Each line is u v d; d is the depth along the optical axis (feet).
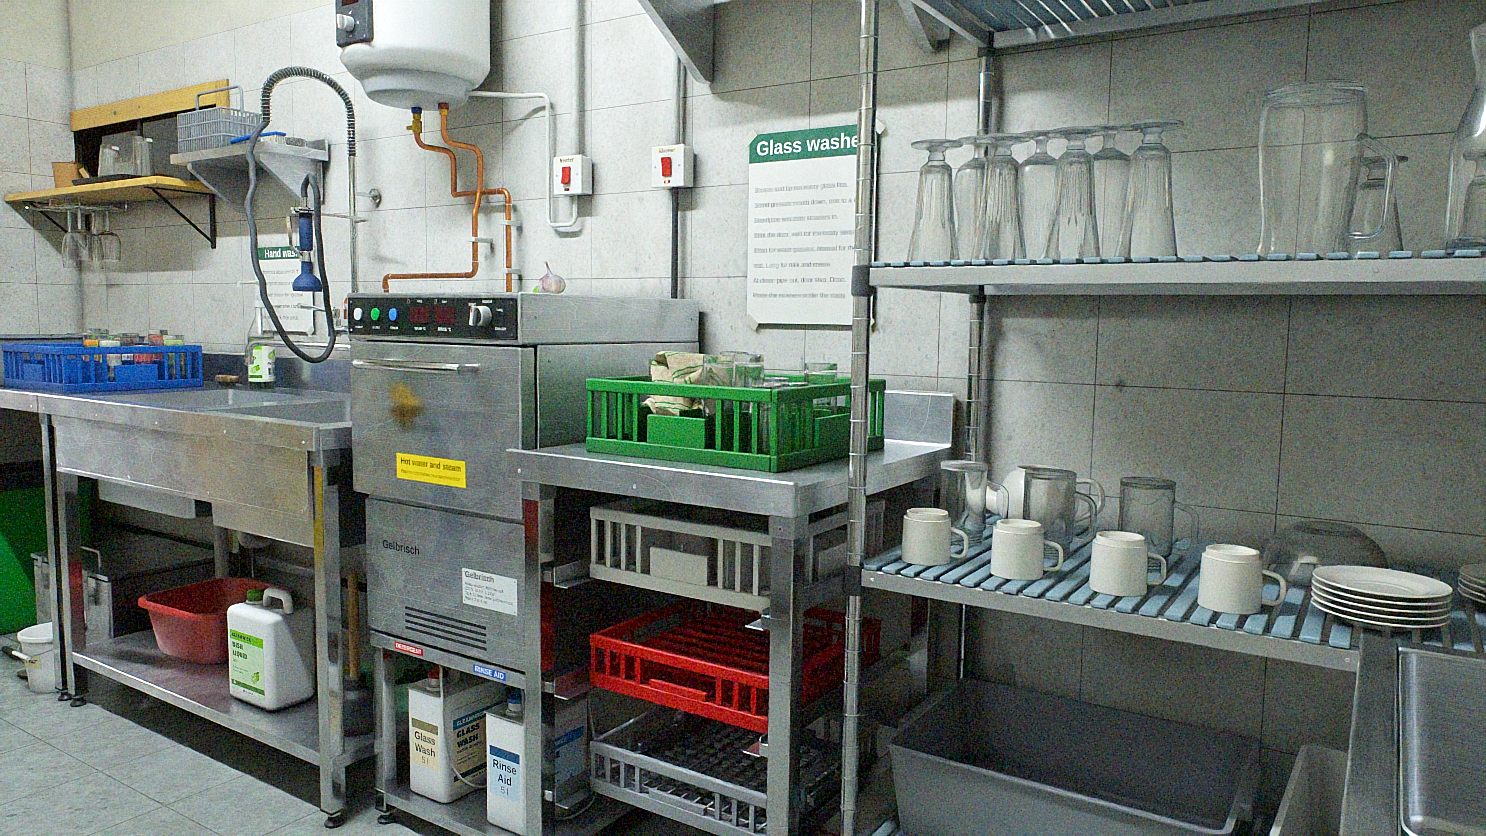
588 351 6.335
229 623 7.952
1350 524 5.221
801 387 5.274
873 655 6.322
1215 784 5.320
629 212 7.693
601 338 6.431
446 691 6.961
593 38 7.762
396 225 9.198
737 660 5.737
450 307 6.137
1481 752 2.459
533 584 5.760
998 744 5.960
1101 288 5.700
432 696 6.898
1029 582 4.620
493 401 6.009
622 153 7.688
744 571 5.535
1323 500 5.280
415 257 9.086
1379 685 2.287
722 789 5.473
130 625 9.929
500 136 8.388
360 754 7.186
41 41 12.054
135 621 9.967
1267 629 5.472
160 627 8.991
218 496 7.471
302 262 8.287
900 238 6.484
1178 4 5.364
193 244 11.098
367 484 6.734
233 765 8.022
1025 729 5.877
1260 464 5.432
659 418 5.487
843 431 5.699
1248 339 5.419
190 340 11.277
